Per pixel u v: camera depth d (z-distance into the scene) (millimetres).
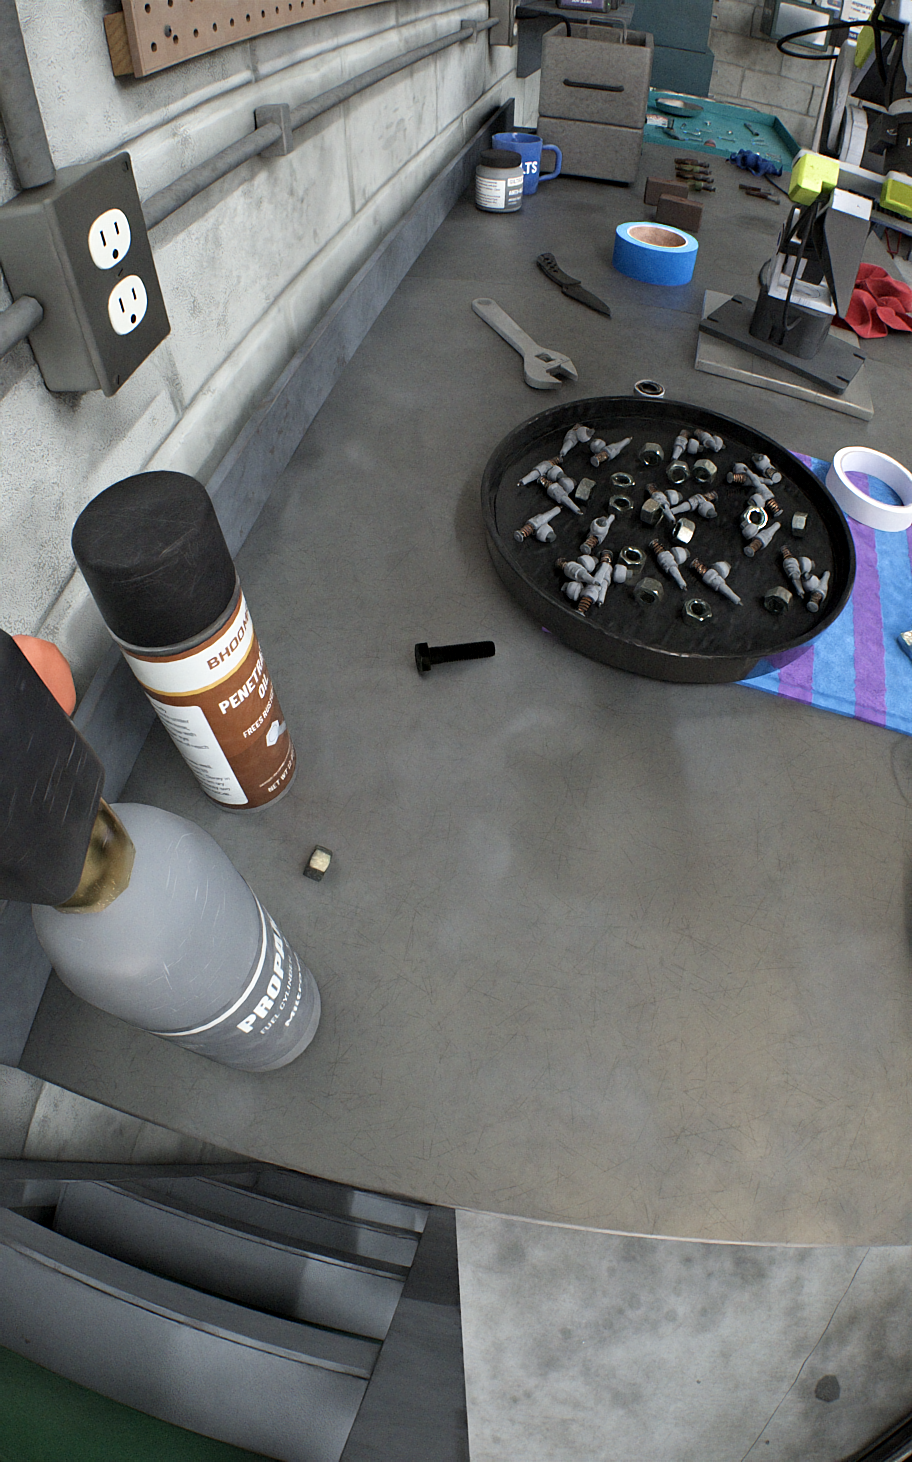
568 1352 918
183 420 495
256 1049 310
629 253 813
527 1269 996
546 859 436
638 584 503
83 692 447
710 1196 334
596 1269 992
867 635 523
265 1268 421
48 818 154
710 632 498
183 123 365
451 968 402
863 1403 815
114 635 313
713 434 619
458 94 941
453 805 454
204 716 356
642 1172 342
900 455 660
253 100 426
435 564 557
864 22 267
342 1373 217
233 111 408
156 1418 197
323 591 543
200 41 307
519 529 533
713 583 511
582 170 1039
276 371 622
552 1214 332
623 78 877
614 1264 996
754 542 532
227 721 367
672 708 492
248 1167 864
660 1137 352
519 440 595
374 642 518
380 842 441
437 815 451
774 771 467
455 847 440
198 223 425
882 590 550
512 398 676
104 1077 363
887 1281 936
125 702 441
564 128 977
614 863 435
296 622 528
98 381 328
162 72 317
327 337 637
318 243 629
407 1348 253
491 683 501
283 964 298
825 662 509
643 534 546
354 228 706
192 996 223
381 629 524
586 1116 359
